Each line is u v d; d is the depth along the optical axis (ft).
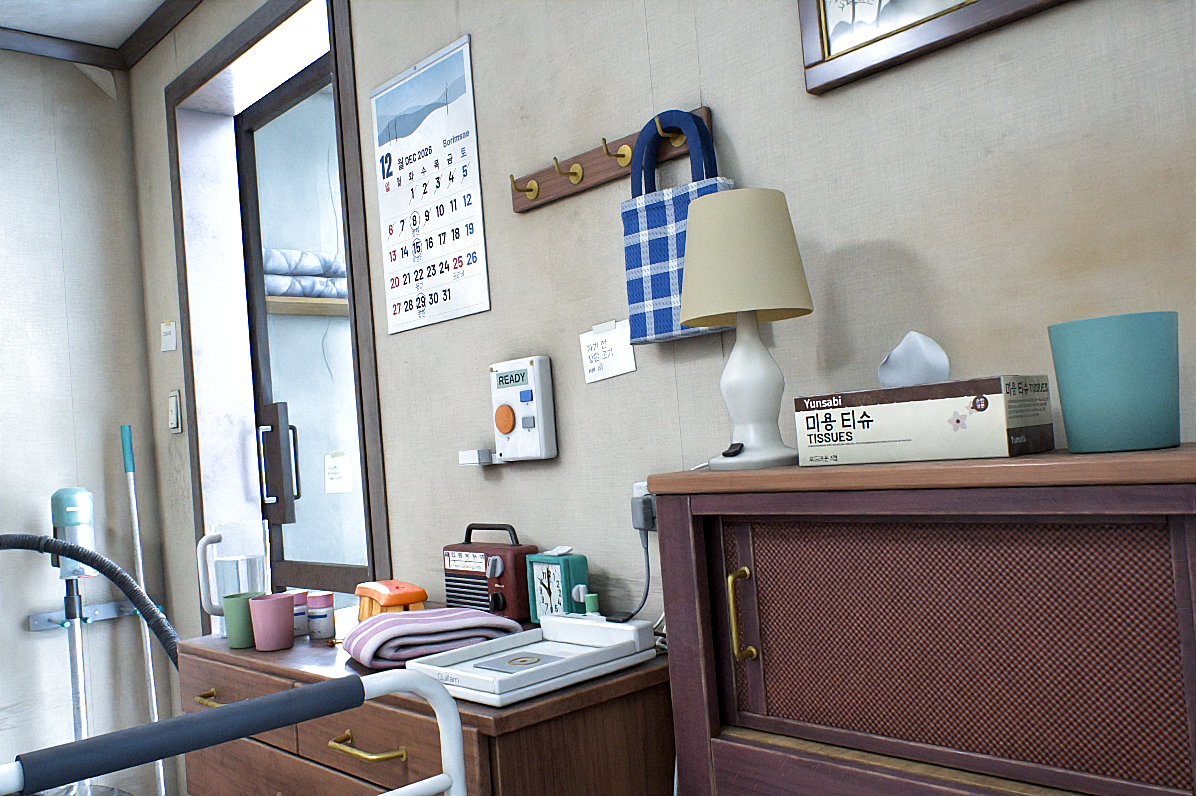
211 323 9.285
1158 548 2.758
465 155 6.043
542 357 5.525
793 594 3.653
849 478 3.263
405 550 6.732
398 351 6.698
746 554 3.791
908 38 3.857
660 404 4.979
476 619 4.660
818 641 3.582
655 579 5.052
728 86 4.592
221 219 9.423
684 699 3.862
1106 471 2.685
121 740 2.614
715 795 3.772
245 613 5.296
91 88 9.894
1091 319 2.841
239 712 2.823
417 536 6.619
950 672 3.218
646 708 4.107
